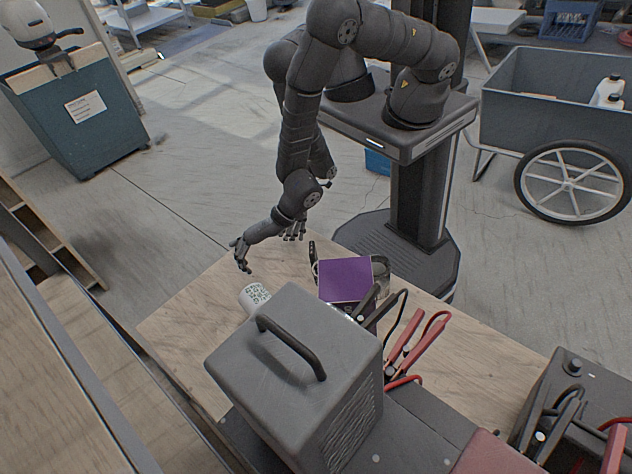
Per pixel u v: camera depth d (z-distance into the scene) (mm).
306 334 458
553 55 2036
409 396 623
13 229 809
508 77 2144
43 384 222
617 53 2713
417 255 1667
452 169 1399
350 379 413
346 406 425
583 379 695
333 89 1172
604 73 1944
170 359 1074
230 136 3155
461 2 989
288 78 721
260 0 5068
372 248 1733
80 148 2843
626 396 665
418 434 580
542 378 716
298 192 861
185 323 1152
